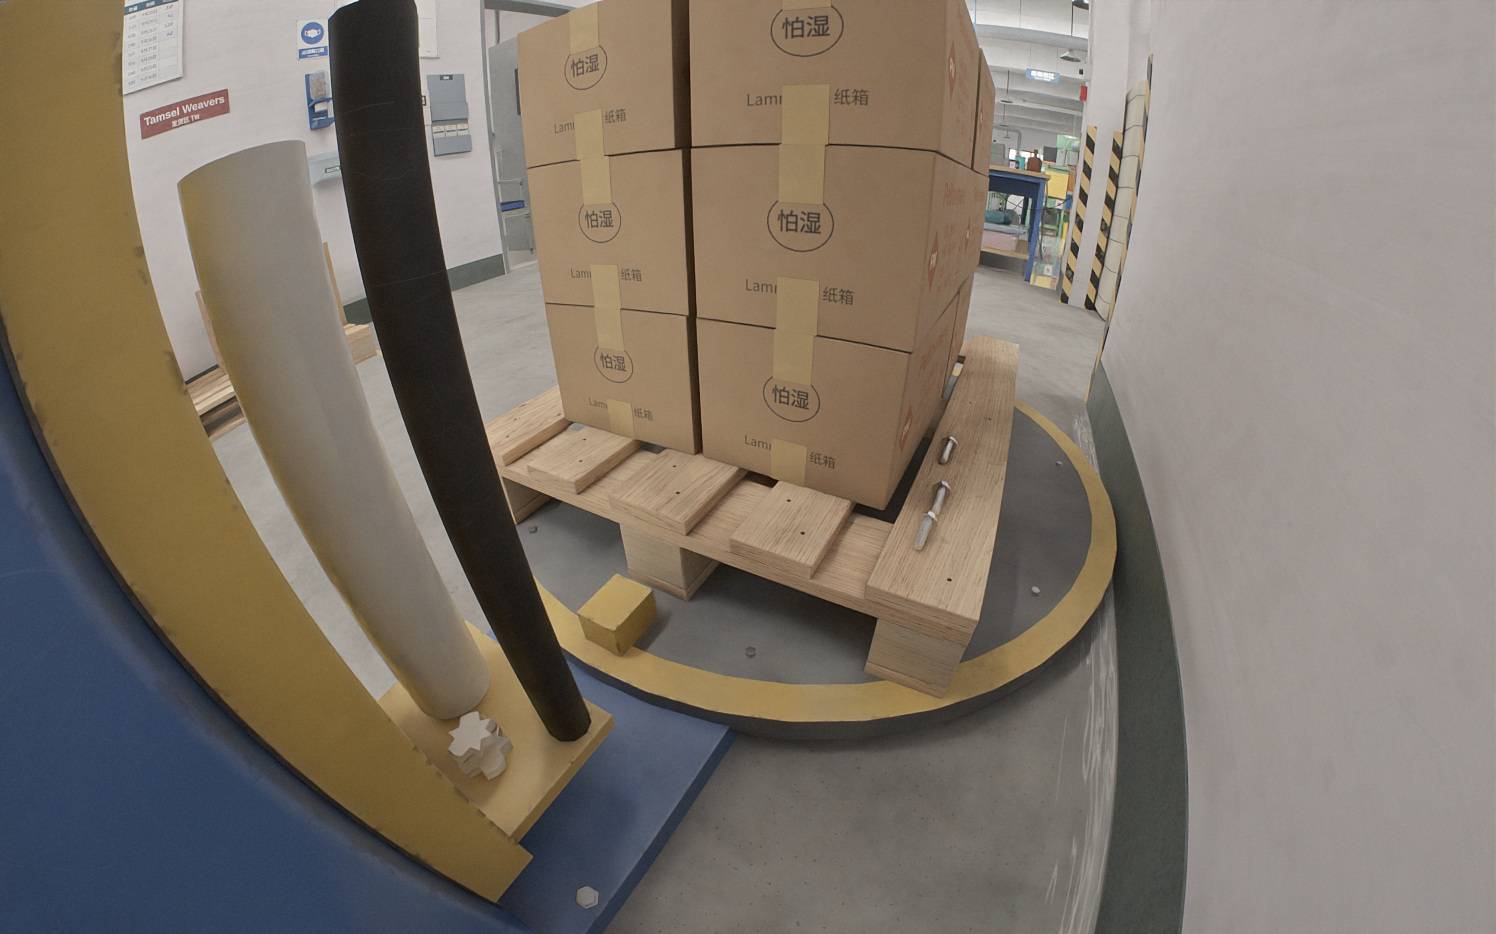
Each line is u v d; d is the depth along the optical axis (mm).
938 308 586
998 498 631
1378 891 81
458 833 266
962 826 488
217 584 125
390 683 630
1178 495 600
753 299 544
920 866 455
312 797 164
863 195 429
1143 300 935
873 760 568
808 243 481
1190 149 618
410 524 359
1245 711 303
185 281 1418
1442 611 113
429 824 242
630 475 716
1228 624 382
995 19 5865
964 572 521
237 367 213
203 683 126
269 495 1030
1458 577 104
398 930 188
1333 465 256
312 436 259
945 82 341
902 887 438
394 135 158
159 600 103
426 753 400
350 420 283
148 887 67
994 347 1143
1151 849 347
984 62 571
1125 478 870
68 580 59
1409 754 107
